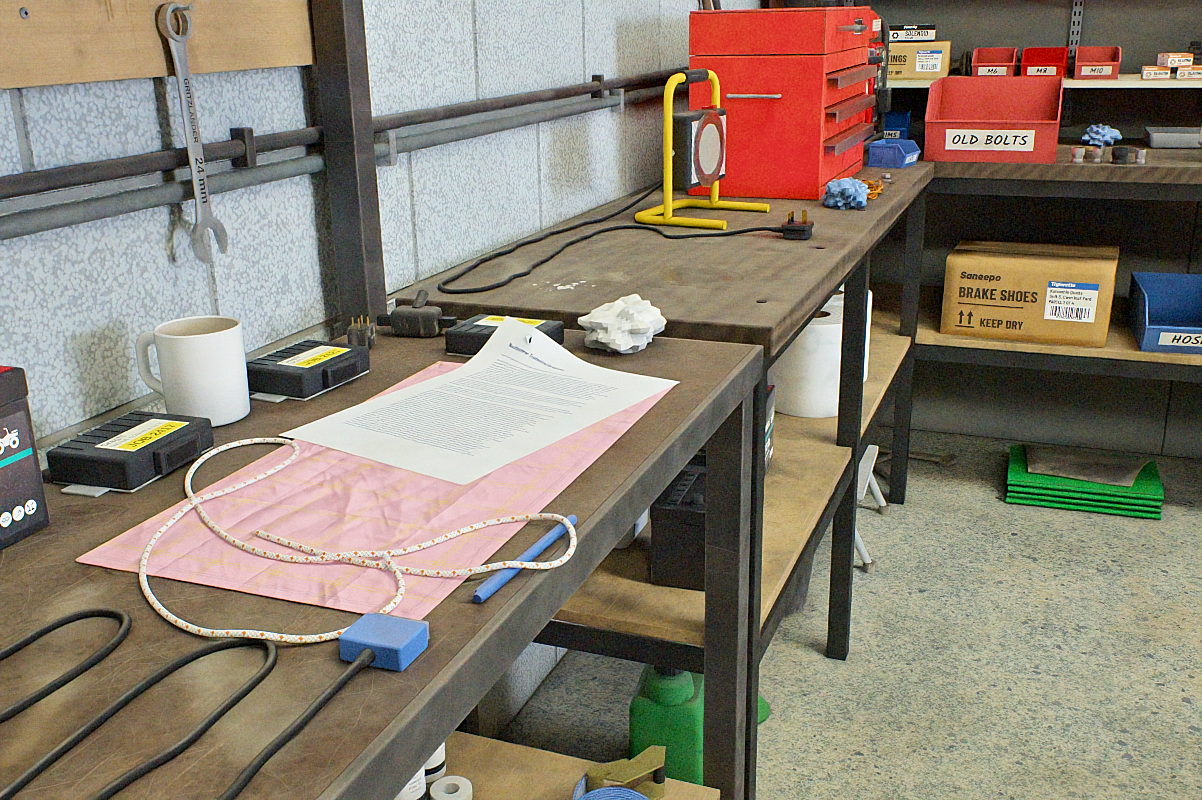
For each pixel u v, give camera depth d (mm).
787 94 2289
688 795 1522
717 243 1927
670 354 1348
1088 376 3506
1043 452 3271
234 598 801
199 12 1242
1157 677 2359
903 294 3021
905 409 3110
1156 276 3108
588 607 1697
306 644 741
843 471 2312
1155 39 3180
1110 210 3347
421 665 714
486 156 1923
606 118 2395
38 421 1124
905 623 2581
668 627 1638
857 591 2726
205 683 700
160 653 734
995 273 2966
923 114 3454
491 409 1164
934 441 3651
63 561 862
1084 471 3167
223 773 616
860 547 2803
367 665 715
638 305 1371
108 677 709
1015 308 2970
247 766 612
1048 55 3172
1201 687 2322
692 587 1739
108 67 1134
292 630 758
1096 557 2870
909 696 2309
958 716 2241
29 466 897
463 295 1607
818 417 2458
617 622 1666
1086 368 2914
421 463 1027
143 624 770
